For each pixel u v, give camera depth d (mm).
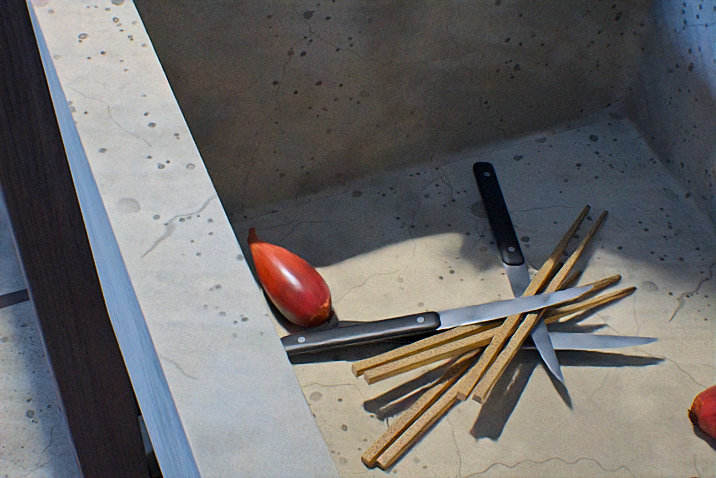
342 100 1019
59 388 1251
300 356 975
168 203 667
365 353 977
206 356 605
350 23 968
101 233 782
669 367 970
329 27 963
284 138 1025
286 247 1044
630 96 1126
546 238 1051
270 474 565
